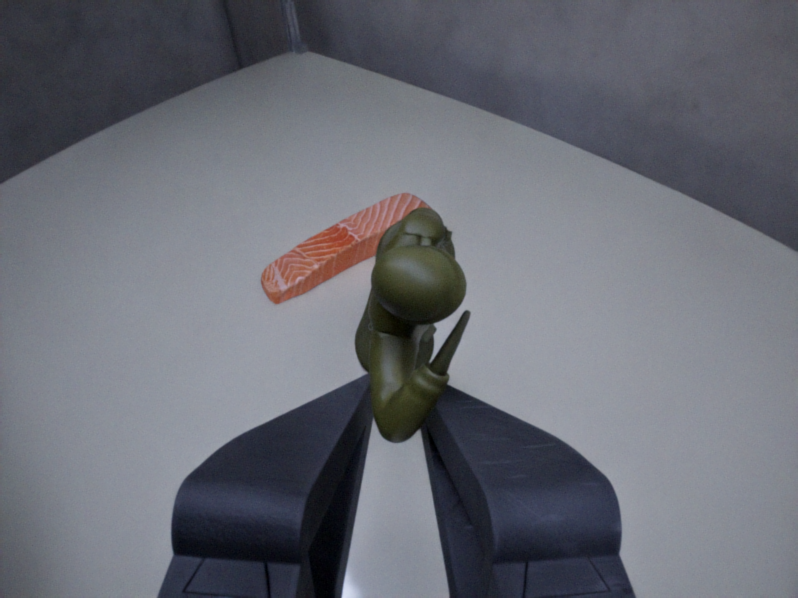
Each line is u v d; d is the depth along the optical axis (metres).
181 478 0.329
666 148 0.604
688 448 0.316
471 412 0.106
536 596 0.062
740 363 0.358
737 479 0.296
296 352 0.400
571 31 0.609
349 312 0.426
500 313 0.413
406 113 0.675
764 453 0.305
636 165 0.652
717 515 0.281
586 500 0.069
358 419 0.114
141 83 1.192
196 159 0.636
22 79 0.975
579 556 0.067
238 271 0.473
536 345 0.387
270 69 0.846
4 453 0.345
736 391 0.341
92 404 0.376
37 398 0.382
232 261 0.484
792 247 0.536
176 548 0.067
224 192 0.572
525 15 0.645
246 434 0.091
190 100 0.785
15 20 0.897
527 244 0.469
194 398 0.375
